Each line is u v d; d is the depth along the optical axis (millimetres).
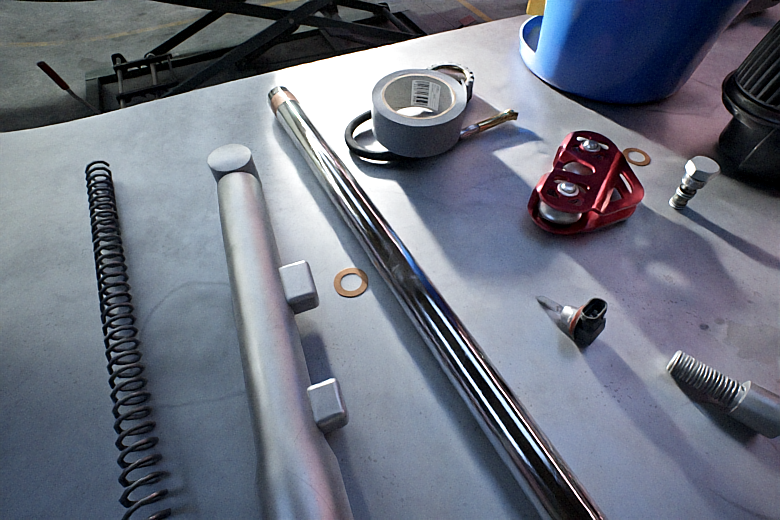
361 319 373
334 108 576
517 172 494
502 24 735
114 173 495
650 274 402
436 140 475
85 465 300
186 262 413
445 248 423
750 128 473
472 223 444
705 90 606
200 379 339
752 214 451
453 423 318
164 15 2741
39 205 462
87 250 422
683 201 446
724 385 312
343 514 246
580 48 534
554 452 276
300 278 354
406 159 510
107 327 345
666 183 482
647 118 561
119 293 363
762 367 344
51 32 2561
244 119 560
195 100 589
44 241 430
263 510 245
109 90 2176
